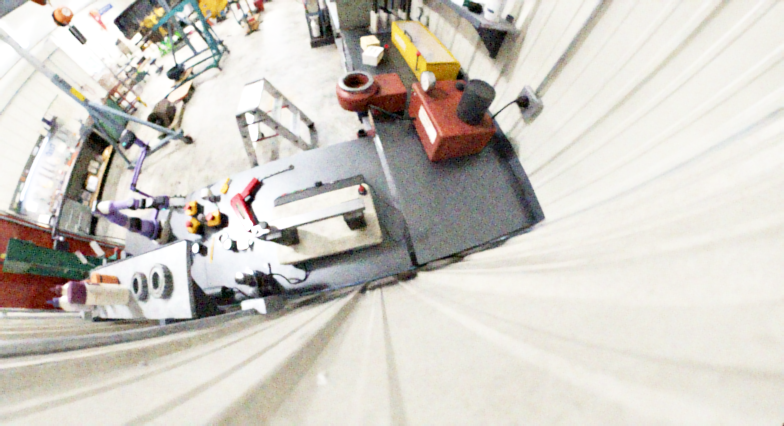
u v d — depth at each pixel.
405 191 0.849
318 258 0.717
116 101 2.019
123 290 0.288
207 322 0.264
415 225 0.804
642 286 0.050
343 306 0.372
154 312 0.304
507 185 0.868
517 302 0.154
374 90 0.829
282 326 0.343
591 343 0.053
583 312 0.080
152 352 0.123
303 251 0.663
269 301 0.473
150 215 0.792
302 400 0.086
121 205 0.423
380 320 0.247
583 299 0.091
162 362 0.118
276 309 0.494
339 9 1.166
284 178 0.864
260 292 0.484
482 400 0.058
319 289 0.721
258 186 0.851
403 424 0.056
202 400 0.070
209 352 0.174
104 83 2.420
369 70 1.107
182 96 2.196
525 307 0.135
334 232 0.685
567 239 0.305
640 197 0.240
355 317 0.320
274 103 1.501
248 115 1.467
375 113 0.956
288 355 0.128
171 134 1.712
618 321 0.051
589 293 0.088
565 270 0.123
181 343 0.178
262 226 0.486
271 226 0.517
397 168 0.882
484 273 0.272
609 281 0.075
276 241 0.568
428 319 0.207
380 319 0.253
